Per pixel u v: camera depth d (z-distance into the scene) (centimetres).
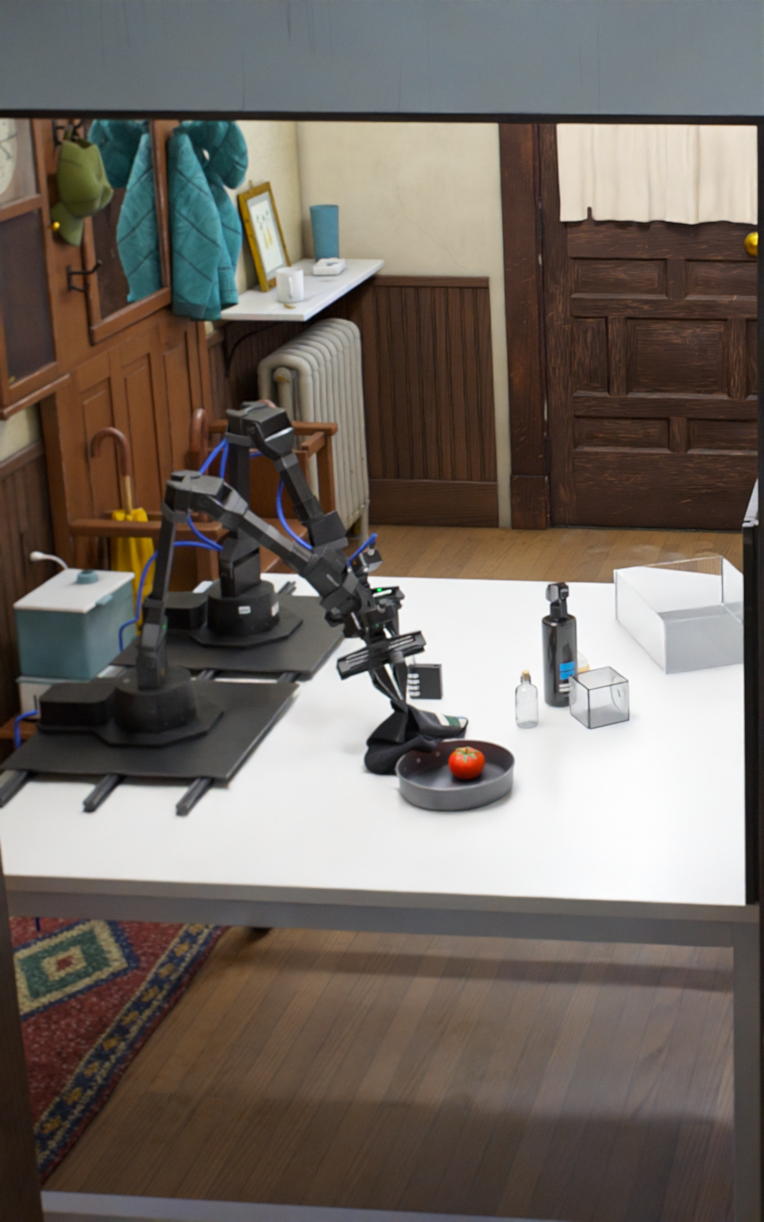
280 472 370.1
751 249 670.3
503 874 295.5
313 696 359.3
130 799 319.7
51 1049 394.4
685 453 695.1
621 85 178.3
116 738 333.8
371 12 178.8
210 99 182.4
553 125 669.0
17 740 344.3
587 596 408.2
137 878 294.7
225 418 613.9
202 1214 312.2
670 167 665.0
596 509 703.8
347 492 662.1
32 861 299.8
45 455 493.1
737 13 175.6
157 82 182.5
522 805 317.3
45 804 318.1
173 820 312.6
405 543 691.0
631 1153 362.6
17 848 303.8
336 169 679.6
